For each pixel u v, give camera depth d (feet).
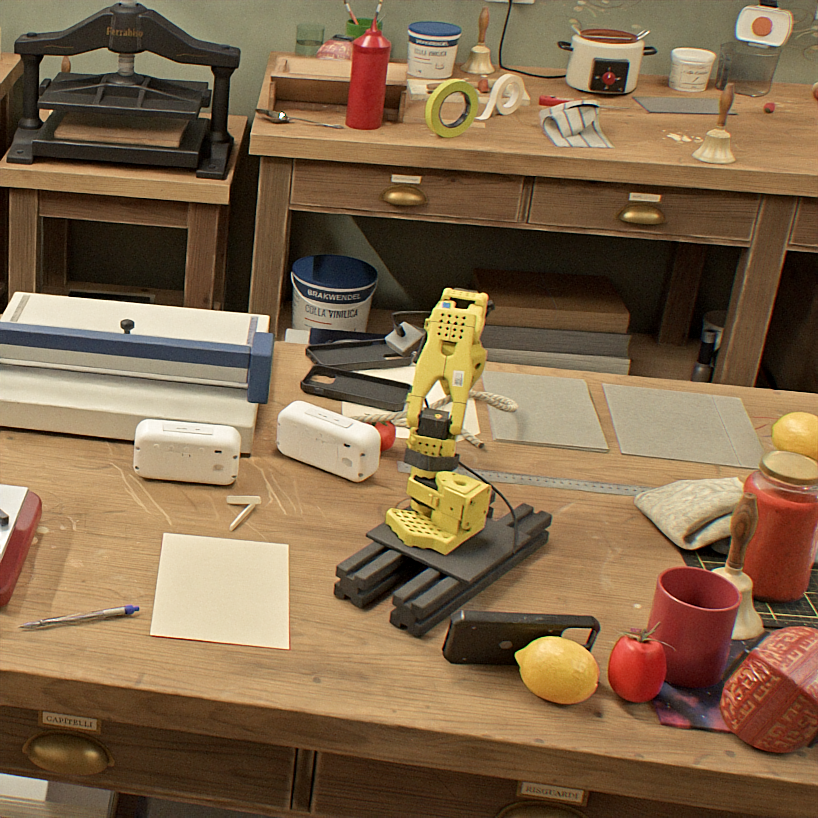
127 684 5.165
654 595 5.205
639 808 5.092
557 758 4.918
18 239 12.236
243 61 13.076
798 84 12.180
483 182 10.714
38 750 5.456
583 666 4.995
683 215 10.517
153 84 12.107
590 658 5.029
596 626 5.125
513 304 12.242
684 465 6.599
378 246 13.489
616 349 12.181
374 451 6.355
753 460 6.630
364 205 10.960
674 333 12.917
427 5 12.571
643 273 13.093
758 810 4.840
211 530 6.066
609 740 4.930
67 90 11.934
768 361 12.360
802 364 11.520
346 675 5.223
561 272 13.239
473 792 5.205
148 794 5.536
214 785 5.424
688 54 11.911
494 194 10.732
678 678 5.159
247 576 5.765
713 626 5.054
